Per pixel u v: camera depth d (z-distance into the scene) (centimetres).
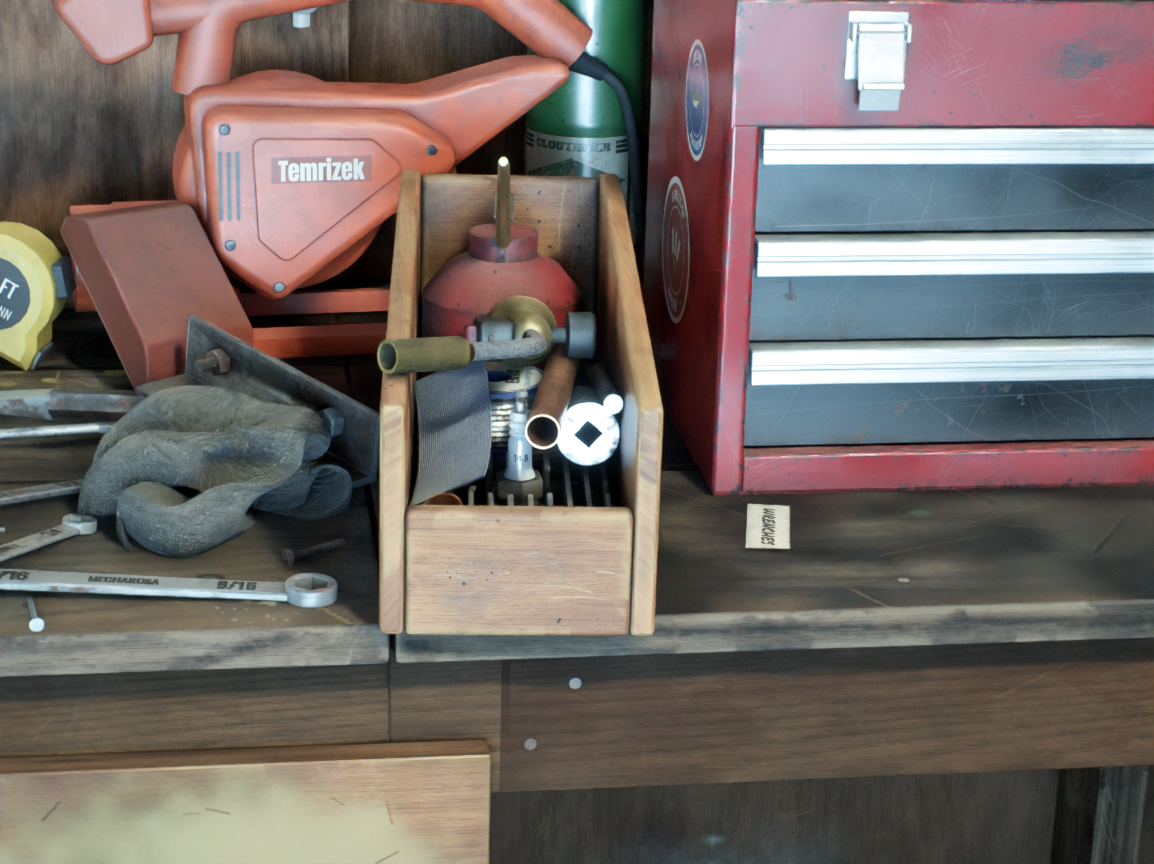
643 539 102.0
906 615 107.5
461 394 114.3
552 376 112.0
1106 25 115.5
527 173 151.7
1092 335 122.0
